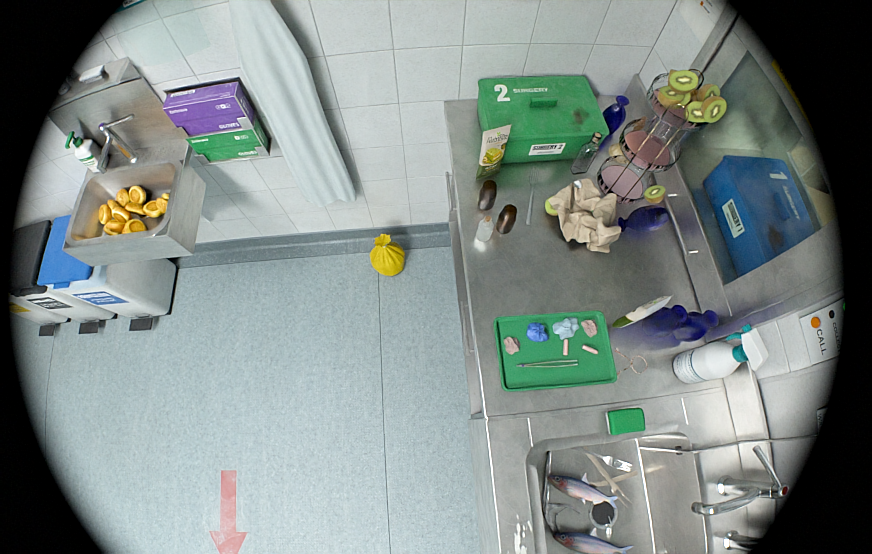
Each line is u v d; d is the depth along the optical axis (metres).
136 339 1.830
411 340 1.813
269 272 1.955
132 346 1.817
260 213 1.706
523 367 0.872
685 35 0.852
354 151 1.374
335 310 1.874
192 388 1.740
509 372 0.868
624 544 0.940
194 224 1.222
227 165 1.370
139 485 1.571
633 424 0.796
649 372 0.864
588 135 0.979
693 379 0.808
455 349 1.794
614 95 1.189
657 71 1.004
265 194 1.572
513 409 0.841
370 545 1.496
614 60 1.051
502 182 1.062
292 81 0.977
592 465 1.020
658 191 0.959
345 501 1.562
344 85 1.090
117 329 1.851
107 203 1.203
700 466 0.780
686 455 0.815
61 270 1.309
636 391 0.849
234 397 1.725
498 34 0.964
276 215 1.736
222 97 0.993
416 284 1.918
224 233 1.842
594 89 1.161
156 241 1.096
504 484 0.785
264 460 1.623
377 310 1.871
